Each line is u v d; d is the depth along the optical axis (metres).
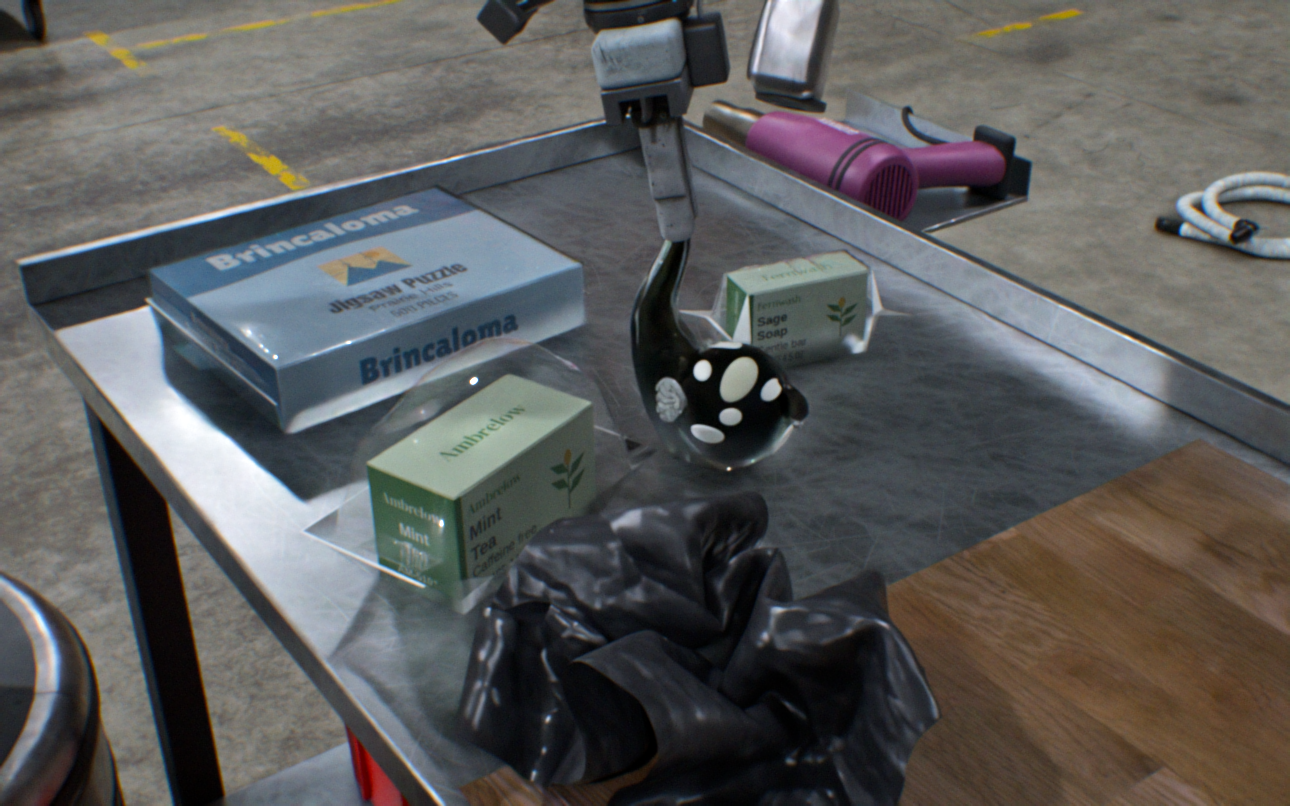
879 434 1.057
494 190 1.427
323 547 0.949
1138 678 0.838
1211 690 0.829
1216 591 0.903
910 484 1.004
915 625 0.878
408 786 0.795
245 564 0.935
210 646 2.108
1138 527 0.959
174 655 1.373
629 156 1.497
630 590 0.815
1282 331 2.868
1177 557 0.932
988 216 3.324
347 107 3.933
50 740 1.304
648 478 1.012
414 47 4.349
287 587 0.914
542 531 0.825
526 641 0.787
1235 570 0.920
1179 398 1.078
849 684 0.763
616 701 0.732
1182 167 3.554
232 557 0.946
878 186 1.355
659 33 0.865
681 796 0.756
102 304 1.233
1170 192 3.430
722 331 1.116
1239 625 0.876
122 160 3.633
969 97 3.967
